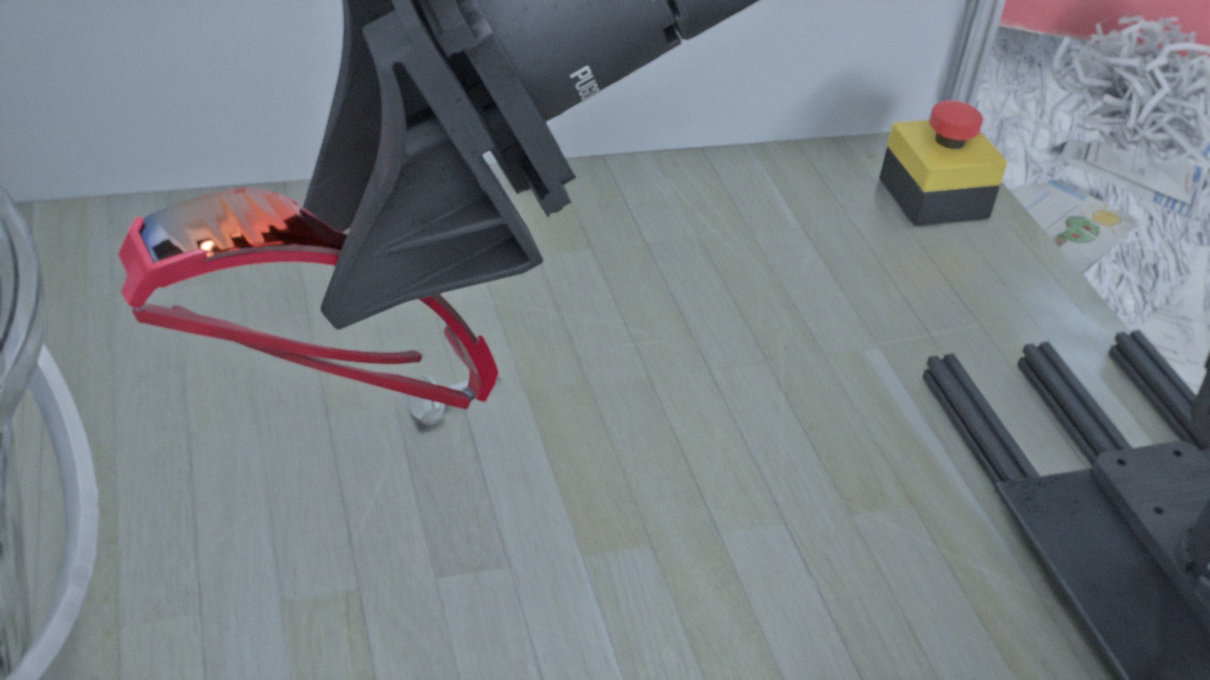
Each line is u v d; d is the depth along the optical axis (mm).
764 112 1128
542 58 445
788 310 977
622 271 995
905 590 787
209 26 950
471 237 477
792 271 1012
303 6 960
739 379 915
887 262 1031
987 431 866
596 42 446
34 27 917
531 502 815
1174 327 2161
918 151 1053
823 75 1120
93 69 948
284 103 1004
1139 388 939
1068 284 1029
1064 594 767
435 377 892
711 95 1103
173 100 979
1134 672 723
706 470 848
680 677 728
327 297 479
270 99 999
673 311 965
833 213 1075
